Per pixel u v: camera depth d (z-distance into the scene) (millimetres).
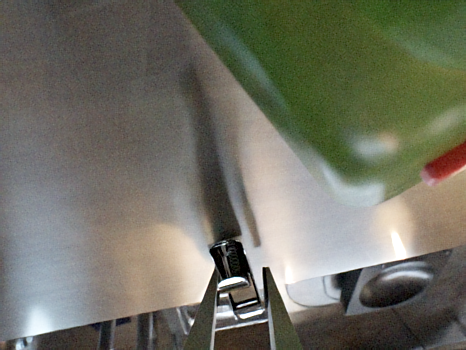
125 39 141
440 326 2374
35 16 131
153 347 1407
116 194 190
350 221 237
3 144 161
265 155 190
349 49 66
